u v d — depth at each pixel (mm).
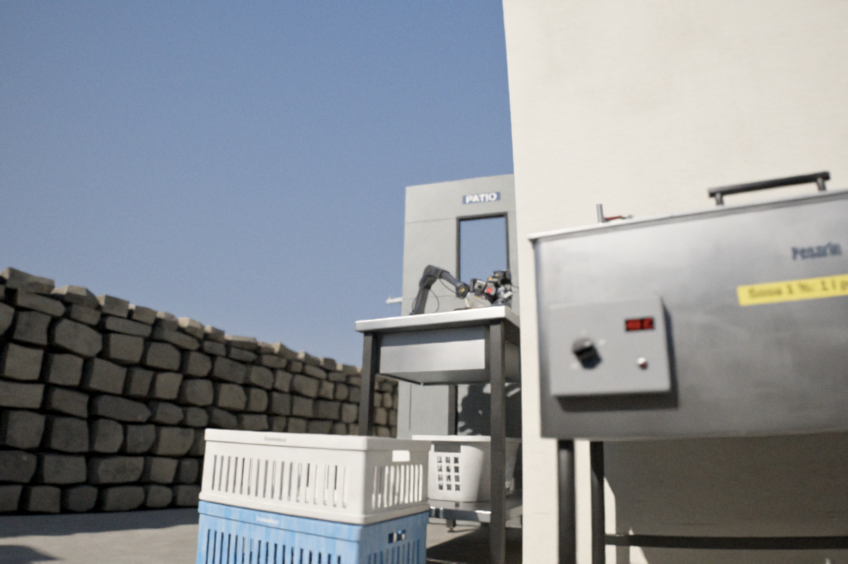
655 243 962
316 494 1712
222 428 3060
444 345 1812
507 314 1679
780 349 805
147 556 1543
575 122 1799
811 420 752
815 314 789
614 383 895
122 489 2373
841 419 729
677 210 1541
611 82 1769
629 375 886
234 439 1441
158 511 2477
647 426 882
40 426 2070
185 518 2352
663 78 1675
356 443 1251
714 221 916
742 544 1109
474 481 1802
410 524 1395
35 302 2134
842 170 1318
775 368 802
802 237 830
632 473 1405
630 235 991
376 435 4619
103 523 1996
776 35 1508
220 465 1450
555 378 950
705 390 850
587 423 936
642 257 968
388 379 4914
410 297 3056
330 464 1276
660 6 1749
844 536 1004
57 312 2226
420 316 1813
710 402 841
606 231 1017
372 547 1226
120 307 2537
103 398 2376
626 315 917
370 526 1220
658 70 1691
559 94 1862
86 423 2283
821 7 1448
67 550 1475
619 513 1391
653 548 1320
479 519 1544
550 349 970
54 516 1997
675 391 875
